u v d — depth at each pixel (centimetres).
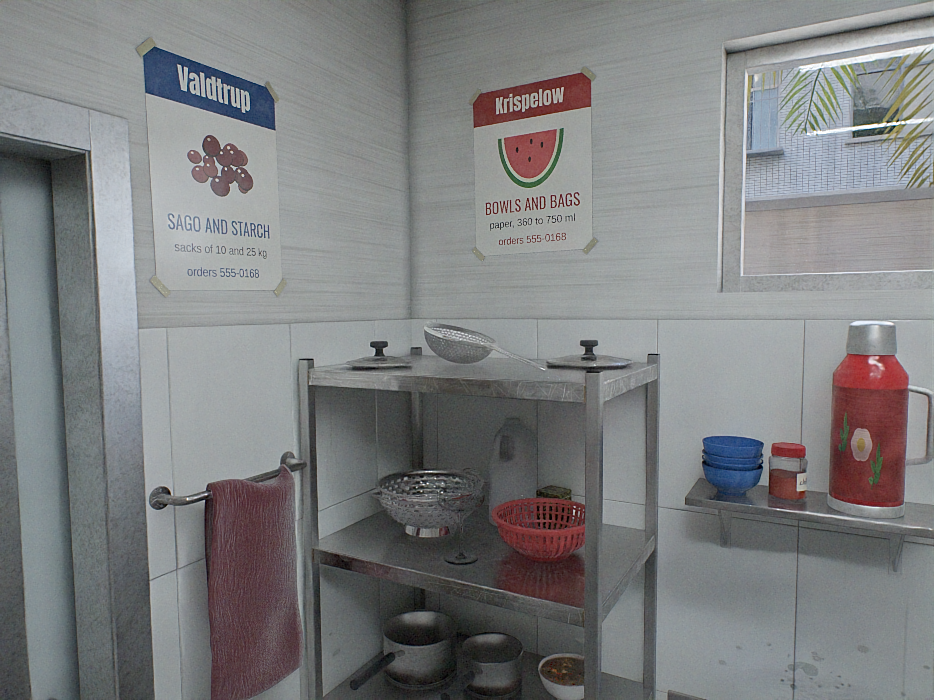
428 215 178.3
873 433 117.6
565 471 163.0
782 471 130.0
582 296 158.5
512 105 163.8
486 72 166.8
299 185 143.3
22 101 93.1
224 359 125.9
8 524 104.4
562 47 156.6
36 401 107.9
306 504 143.7
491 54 165.8
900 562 129.2
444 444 180.0
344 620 160.2
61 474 111.8
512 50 162.9
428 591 186.1
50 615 110.9
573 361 138.7
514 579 126.1
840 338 131.8
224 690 118.8
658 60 146.0
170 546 116.5
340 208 155.6
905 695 130.6
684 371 147.2
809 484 136.4
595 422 109.9
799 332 135.3
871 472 118.1
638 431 153.3
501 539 147.9
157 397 113.4
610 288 155.0
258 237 133.2
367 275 165.5
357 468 163.0
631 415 153.9
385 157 170.7
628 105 149.9
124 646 109.3
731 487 130.9
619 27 149.7
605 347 155.8
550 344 162.6
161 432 114.2
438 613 171.4
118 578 108.0
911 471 127.5
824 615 136.8
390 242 173.8
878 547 131.1
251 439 132.4
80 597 111.5
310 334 146.7
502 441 163.6
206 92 121.2
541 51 159.3
